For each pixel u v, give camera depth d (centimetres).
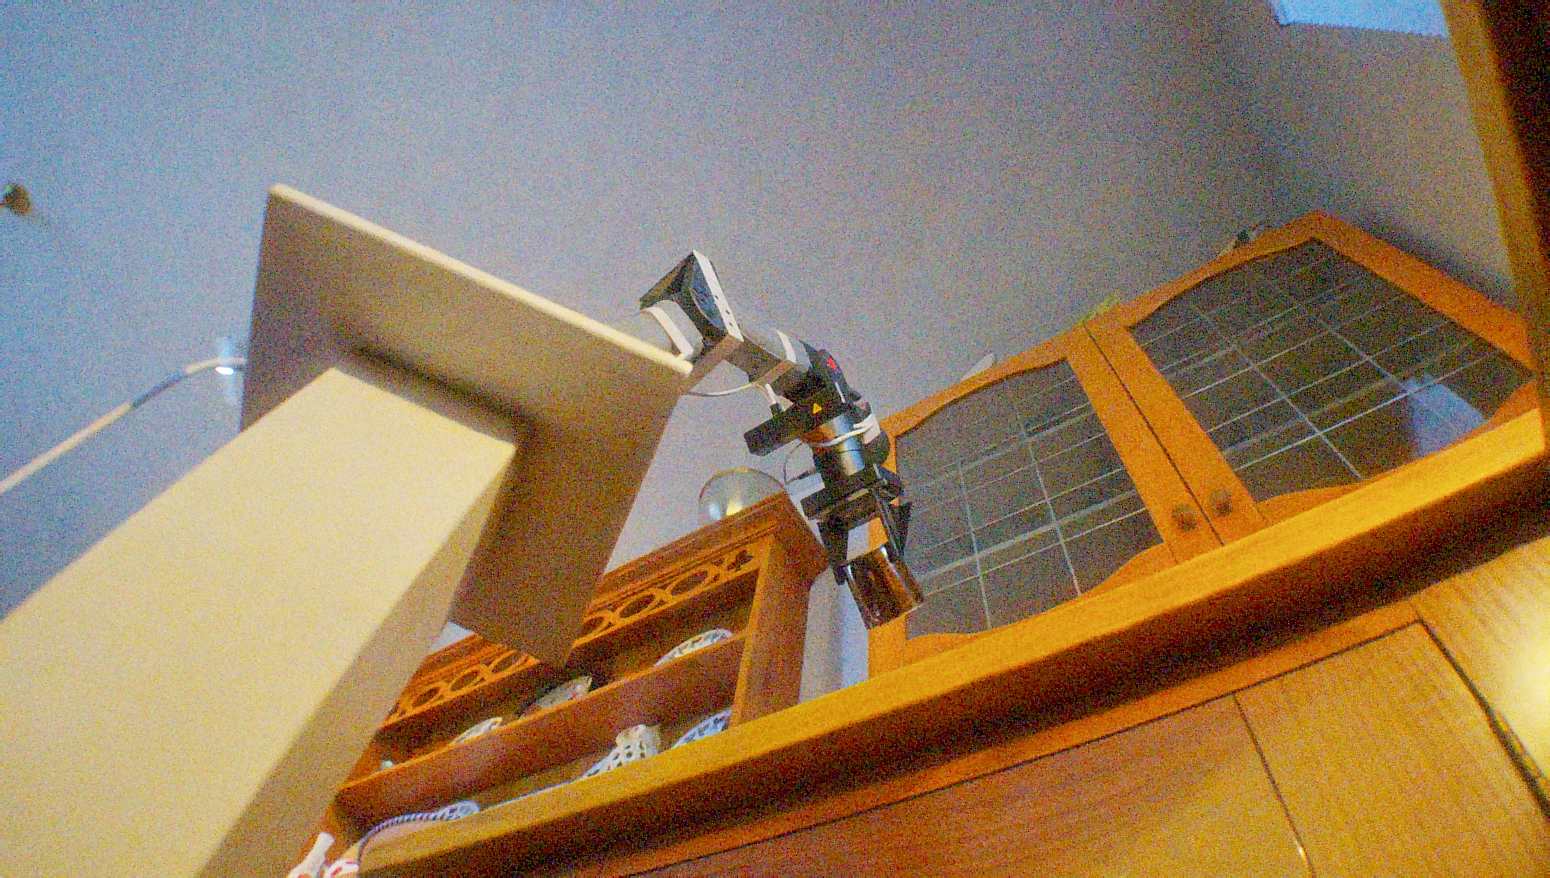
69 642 23.1
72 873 18.2
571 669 231.4
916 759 49.4
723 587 193.6
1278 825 33.9
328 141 219.8
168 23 209.0
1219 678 42.0
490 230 226.2
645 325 69.0
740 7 192.2
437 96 210.7
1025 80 191.5
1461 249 119.9
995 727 48.1
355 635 28.1
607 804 56.5
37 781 19.5
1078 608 47.0
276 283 40.9
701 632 211.1
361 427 37.1
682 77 201.4
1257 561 42.1
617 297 230.6
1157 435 126.3
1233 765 37.6
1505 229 31.0
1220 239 201.8
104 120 224.3
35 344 266.0
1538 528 36.9
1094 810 40.0
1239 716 39.5
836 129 202.4
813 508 90.9
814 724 51.4
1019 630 48.2
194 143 224.6
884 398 234.1
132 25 210.2
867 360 229.5
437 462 37.2
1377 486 41.1
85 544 308.6
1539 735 29.5
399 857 64.7
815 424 88.3
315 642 27.1
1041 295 214.7
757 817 52.7
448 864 63.0
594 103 206.9
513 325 40.3
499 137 213.9
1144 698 43.8
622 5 195.2
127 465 285.3
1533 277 30.4
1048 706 47.2
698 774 53.8
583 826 58.0
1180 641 43.9
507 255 229.0
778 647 174.0
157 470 284.2
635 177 214.4
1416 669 35.6
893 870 43.7
